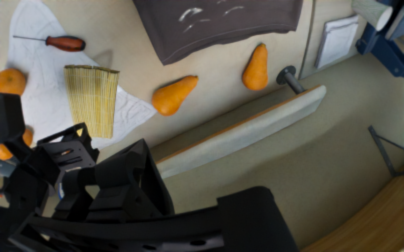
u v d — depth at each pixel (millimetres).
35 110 220
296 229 316
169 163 387
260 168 431
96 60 220
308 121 435
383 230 114
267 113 346
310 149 399
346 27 273
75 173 58
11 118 65
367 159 301
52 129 291
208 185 460
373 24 178
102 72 237
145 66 275
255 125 346
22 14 79
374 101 348
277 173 408
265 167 427
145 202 56
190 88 324
